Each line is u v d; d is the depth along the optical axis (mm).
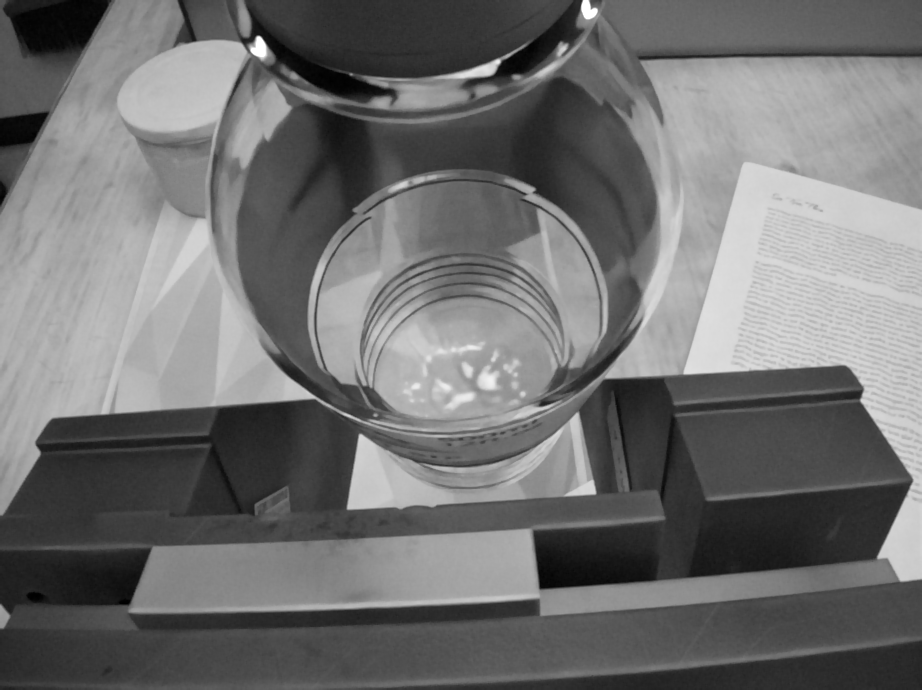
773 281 412
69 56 1767
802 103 512
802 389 85
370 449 355
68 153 514
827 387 85
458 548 68
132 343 399
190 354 393
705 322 395
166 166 419
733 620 59
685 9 512
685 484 83
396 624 61
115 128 528
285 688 57
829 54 551
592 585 75
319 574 66
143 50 593
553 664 57
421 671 57
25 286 435
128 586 74
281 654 59
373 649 59
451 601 63
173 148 404
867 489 75
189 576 67
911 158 474
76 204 479
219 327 404
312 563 67
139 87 419
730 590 67
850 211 444
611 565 73
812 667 57
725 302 404
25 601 76
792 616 59
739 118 503
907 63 543
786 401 85
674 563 90
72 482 83
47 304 425
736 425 84
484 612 64
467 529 69
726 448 81
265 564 67
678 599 67
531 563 66
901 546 314
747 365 377
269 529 71
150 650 60
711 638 58
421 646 59
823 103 512
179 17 624
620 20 518
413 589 64
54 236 461
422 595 64
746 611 59
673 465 88
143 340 400
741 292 407
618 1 505
